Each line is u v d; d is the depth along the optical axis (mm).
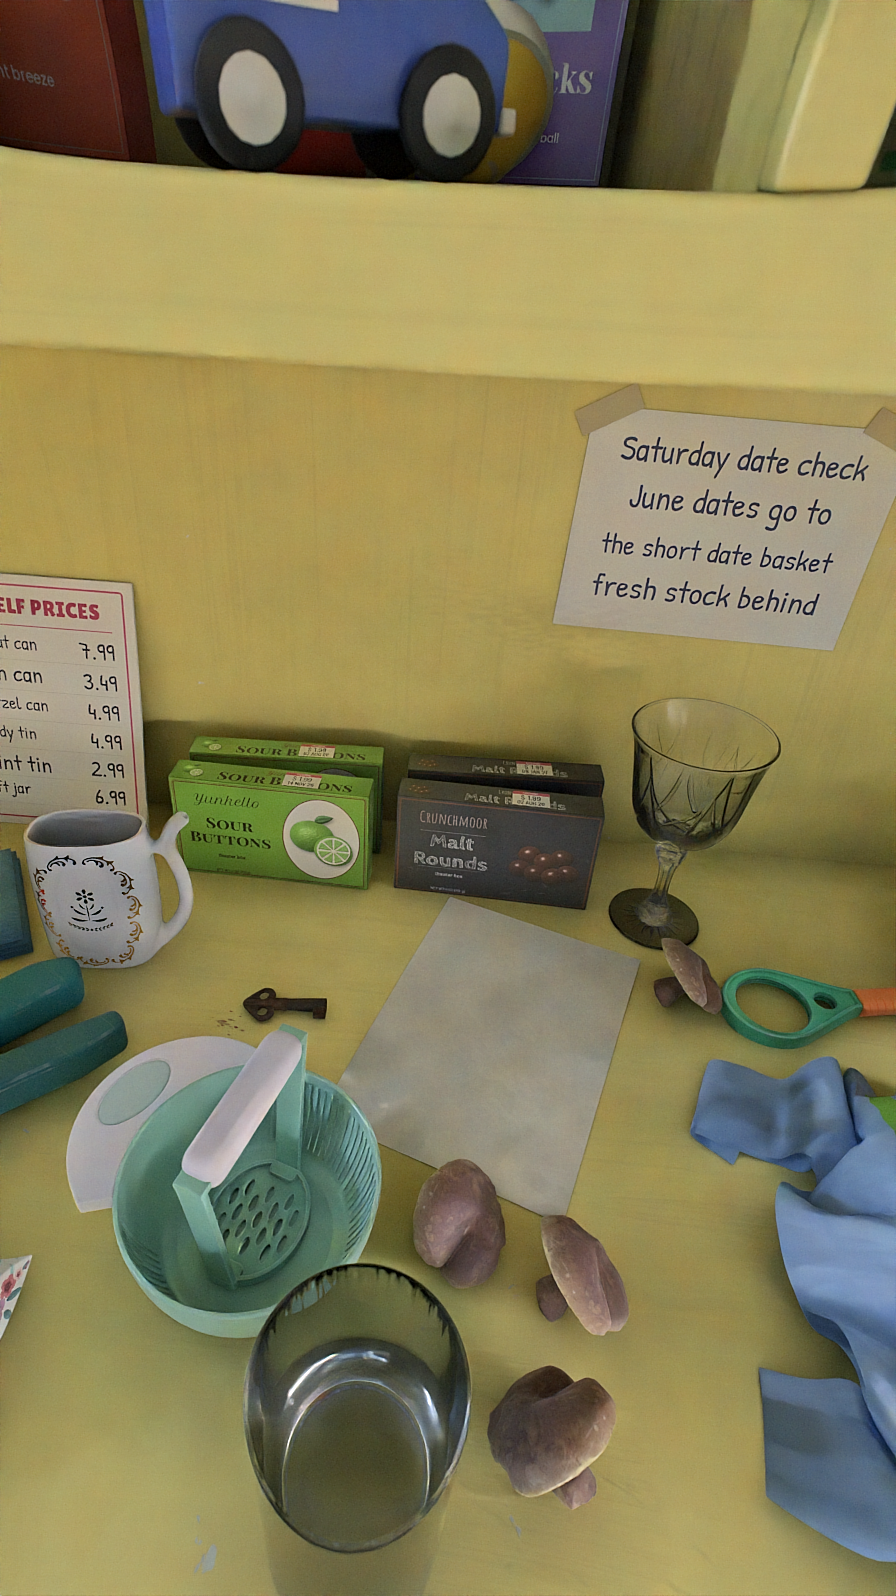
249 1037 557
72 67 368
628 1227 466
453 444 568
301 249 210
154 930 591
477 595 625
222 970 602
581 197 200
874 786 688
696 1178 491
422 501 591
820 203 198
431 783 641
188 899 584
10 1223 456
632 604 619
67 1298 428
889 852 722
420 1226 423
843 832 715
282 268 213
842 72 187
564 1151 500
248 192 205
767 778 692
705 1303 437
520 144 333
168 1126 457
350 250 209
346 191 203
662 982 587
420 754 673
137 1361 407
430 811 631
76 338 226
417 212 204
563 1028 572
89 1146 431
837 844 722
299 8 223
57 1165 482
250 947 621
